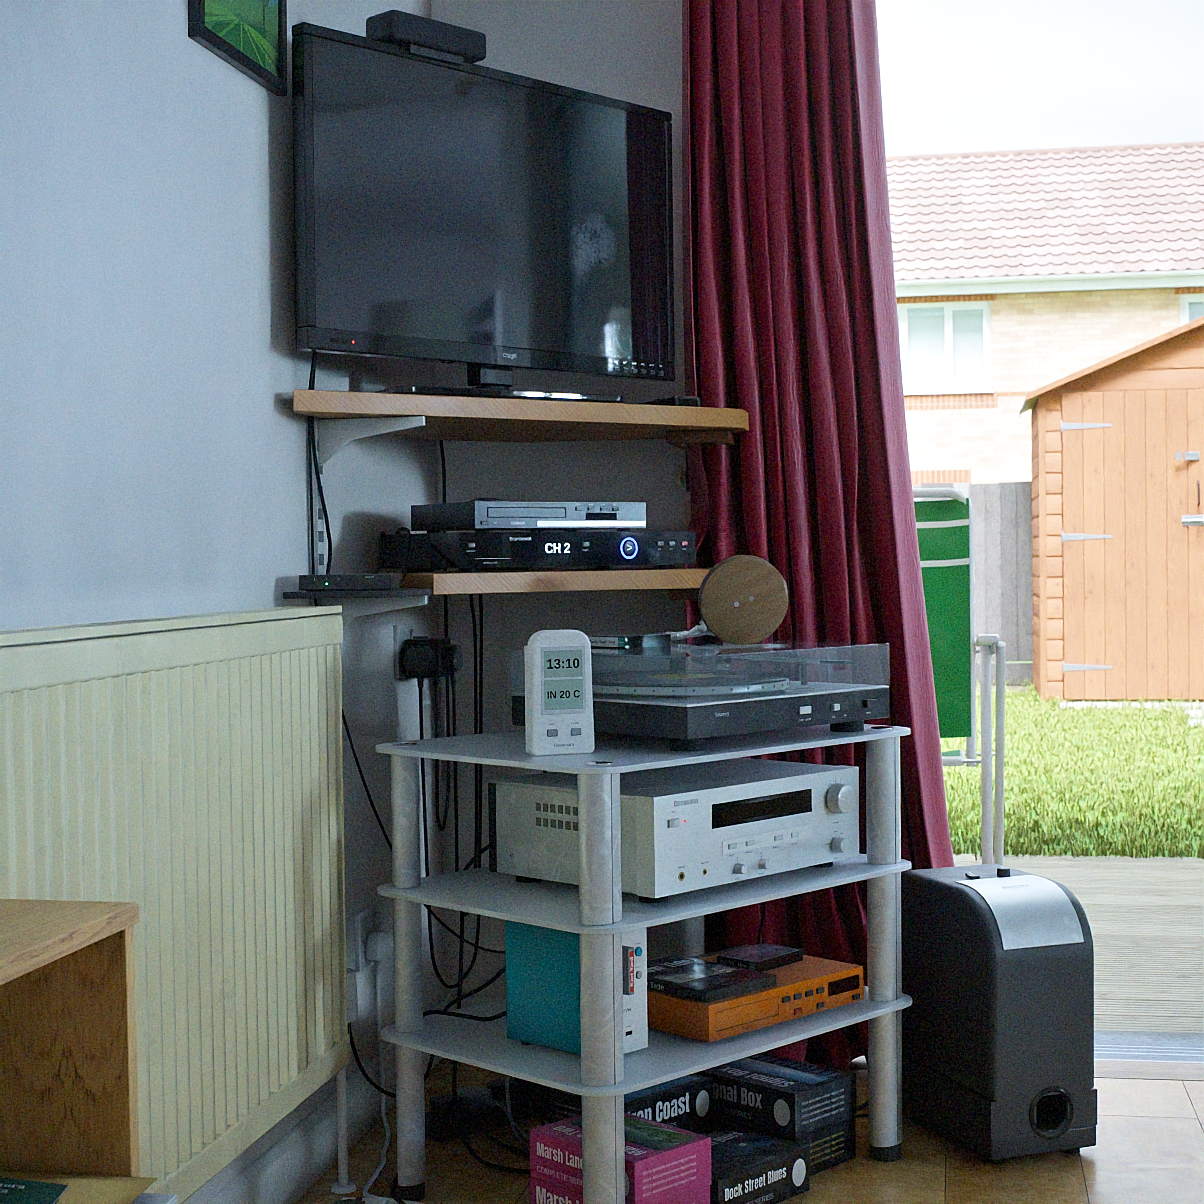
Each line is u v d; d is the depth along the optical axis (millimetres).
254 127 2433
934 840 3036
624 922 2253
